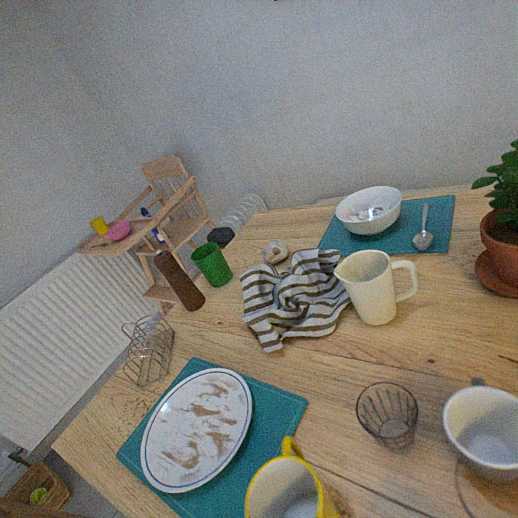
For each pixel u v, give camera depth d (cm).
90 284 174.4
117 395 69.3
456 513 33.9
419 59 101.5
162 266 74.7
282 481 37.4
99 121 188.7
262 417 50.8
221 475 46.3
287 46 117.2
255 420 50.9
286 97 130.1
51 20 160.9
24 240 161.3
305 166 147.5
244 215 161.4
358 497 38.4
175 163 164.2
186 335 75.9
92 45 159.2
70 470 156.3
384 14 98.2
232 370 61.7
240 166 166.0
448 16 91.8
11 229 157.1
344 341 56.5
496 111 101.0
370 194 80.5
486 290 53.1
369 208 81.5
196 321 78.6
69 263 166.0
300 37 113.2
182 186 161.2
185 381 60.9
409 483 37.5
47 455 169.7
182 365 68.5
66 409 166.3
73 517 53.4
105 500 136.5
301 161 146.7
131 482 51.9
